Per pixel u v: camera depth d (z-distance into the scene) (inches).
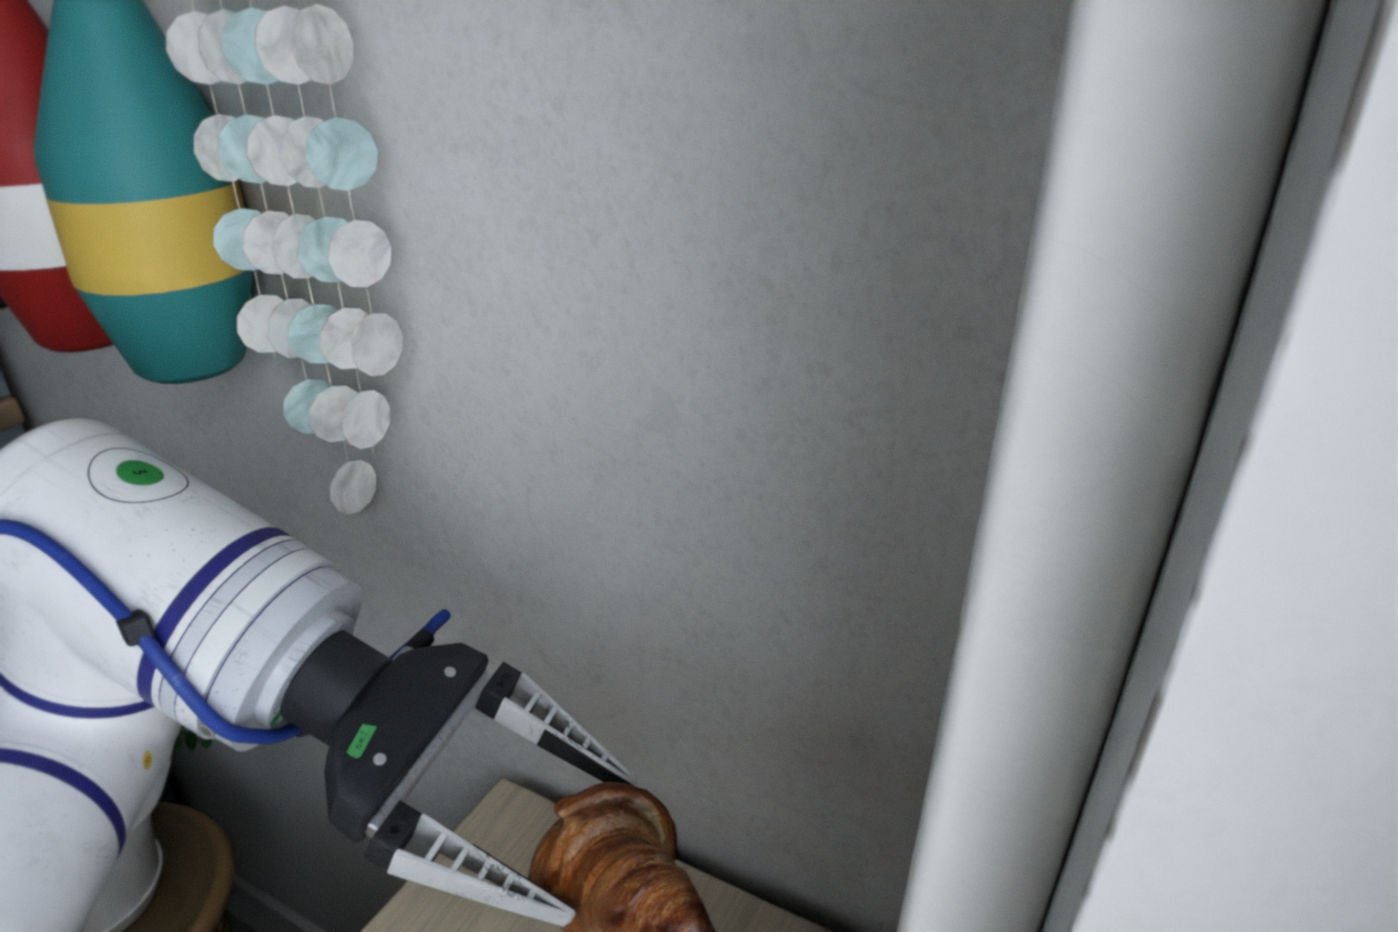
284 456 26.89
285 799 38.83
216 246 19.95
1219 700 2.51
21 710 15.71
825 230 15.51
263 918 46.46
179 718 15.08
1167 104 2.54
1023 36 12.75
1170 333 2.80
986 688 3.74
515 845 25.02
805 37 14.25
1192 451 2.98
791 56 14.49
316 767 35.66
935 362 15.58
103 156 18.63
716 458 18.85
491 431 21.88
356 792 14.43
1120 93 2.59
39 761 15.17
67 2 18.13
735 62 14.99
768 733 21.74
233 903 47.98
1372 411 2.02
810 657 19.99
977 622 3.64
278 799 39.25
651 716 23.66
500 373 20.87
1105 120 2.64
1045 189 2.84
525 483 22.09
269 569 15.44
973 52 13.16
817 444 17.49
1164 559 3.24
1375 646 2.23
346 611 17.23
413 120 18.88
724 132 15.63
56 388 32.65
